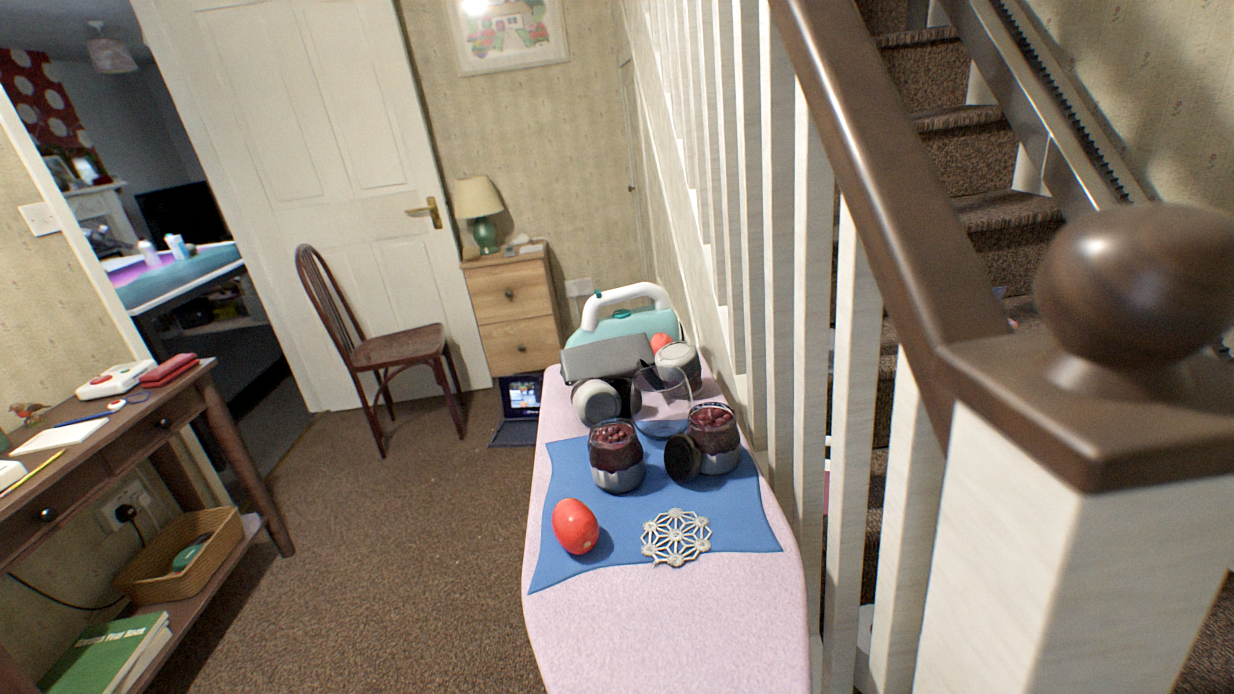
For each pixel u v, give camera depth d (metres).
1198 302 0.213
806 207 0.574
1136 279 0.220
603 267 2.913
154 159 6.435
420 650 1.552
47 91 4.915
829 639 0.711
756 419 0.949
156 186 6.404
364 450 2.572
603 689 0.500
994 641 0.317
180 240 3.124
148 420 1.467
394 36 2.264
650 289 1.164
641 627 0.553
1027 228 1.223
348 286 2.689
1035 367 0.279
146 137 6.367
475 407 2.809
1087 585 0.263
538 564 0.646
